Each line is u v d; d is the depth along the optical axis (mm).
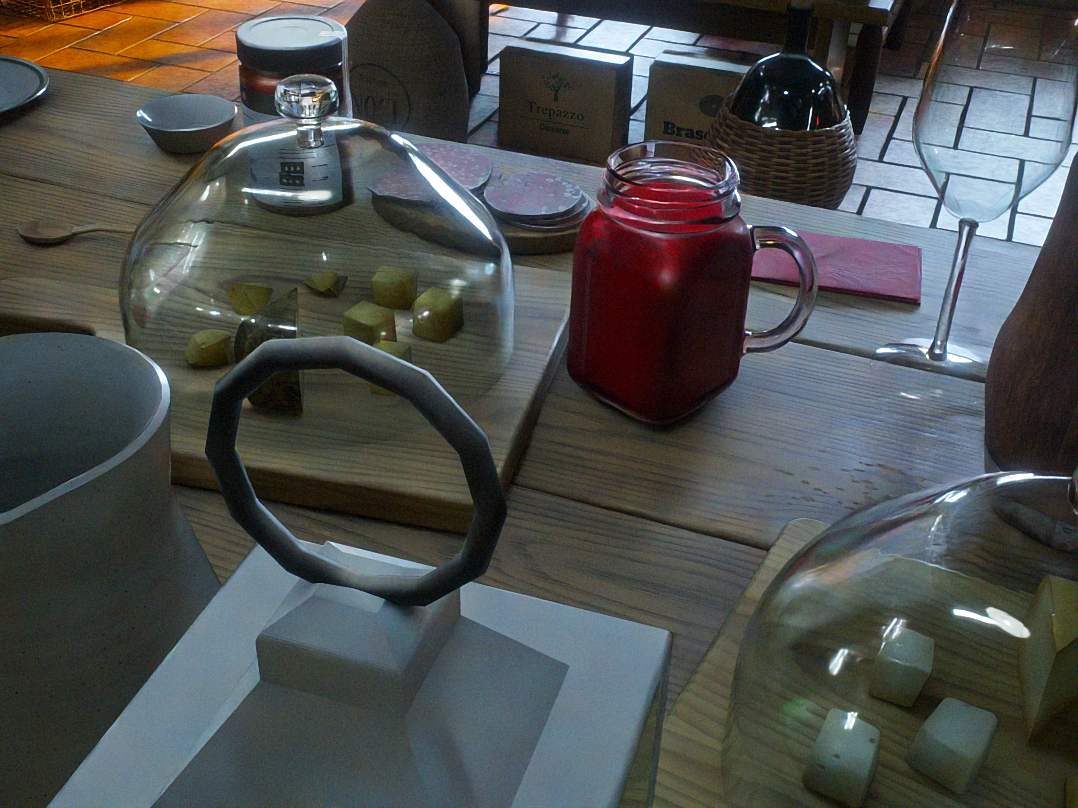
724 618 555
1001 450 605
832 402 701
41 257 814
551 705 285
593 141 2844
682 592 568
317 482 598
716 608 560
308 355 220
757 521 612
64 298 728
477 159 904
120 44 3440
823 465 652
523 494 624
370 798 245
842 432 677
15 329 717
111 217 866
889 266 832
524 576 574
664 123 2760
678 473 642
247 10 3724
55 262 809
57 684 351
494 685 271
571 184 871
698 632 547
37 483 409
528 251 834
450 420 218
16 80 1054
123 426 390
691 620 553
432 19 2646
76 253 820
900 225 892
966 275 832
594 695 288
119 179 917
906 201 2739
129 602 357
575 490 628
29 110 1022
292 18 859
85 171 927
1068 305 553
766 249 848
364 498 597
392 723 245
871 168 2884
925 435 677
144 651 364
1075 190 545
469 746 258
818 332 764
